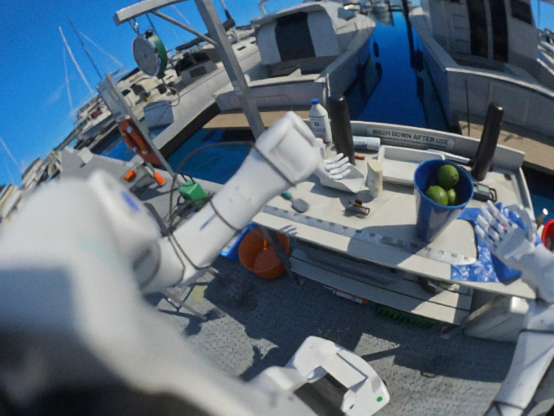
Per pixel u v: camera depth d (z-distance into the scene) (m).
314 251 1.110
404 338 0.986
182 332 1.511
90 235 0.083
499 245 0.253
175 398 0.060
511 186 0.507
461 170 0.436
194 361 0.087
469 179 0.406
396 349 0.961
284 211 0.883
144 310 0.084
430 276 0.505
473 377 0.549
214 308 1.608
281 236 1.707
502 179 0.550
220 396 0.078
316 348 0.876
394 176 0.737
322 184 0.883
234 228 0.384
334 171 0.577
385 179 0.782
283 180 0.366
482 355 0.610
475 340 0.713
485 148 0.519
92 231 0.092
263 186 0.367
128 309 0.068
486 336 0.646
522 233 0.201
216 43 0.900
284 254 1.231
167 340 0.081
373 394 0.615
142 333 0.064
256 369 1.170
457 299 0.779
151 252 0.204
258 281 1.659
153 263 0.228
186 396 0.064
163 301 1.787
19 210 0.071
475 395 0.443
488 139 0.489
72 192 0.107
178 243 0.385
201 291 1.750
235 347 1.324
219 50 0.946
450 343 0.806
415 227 0.626
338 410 0.256
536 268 0.132
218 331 1.448
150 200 3.124
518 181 0.496
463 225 0.543
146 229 0.176
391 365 0.904
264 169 0.355
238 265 1.826
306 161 0.364
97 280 0.063
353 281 1.124
